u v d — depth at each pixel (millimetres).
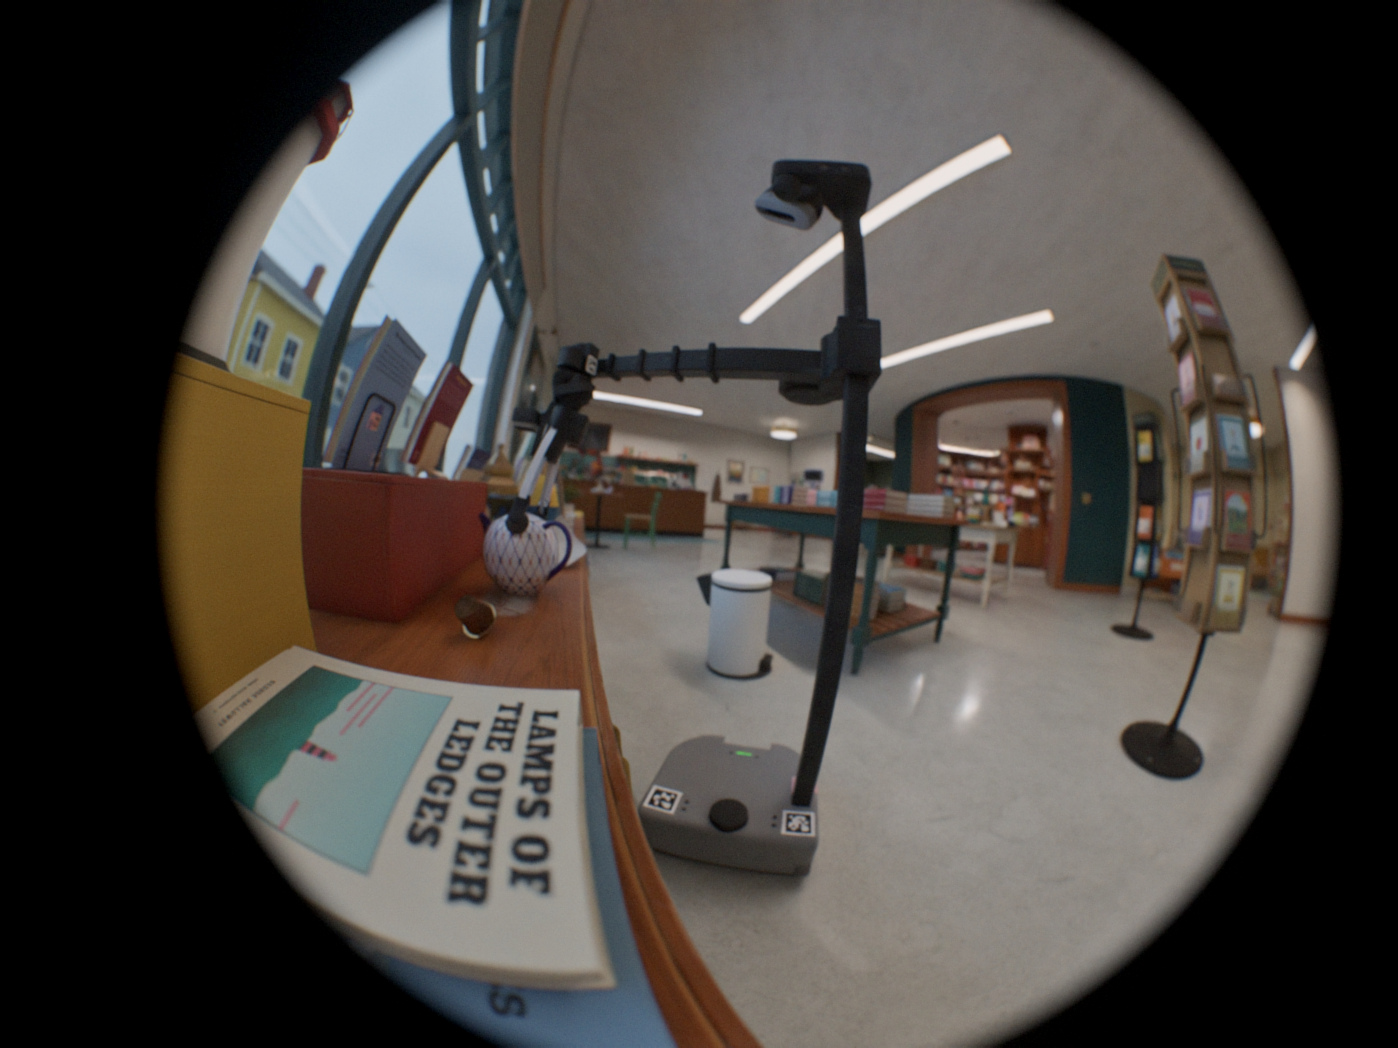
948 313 2630
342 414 234
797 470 9784
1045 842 317
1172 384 1853
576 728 135
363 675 98
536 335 2422
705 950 224
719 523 9171
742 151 1264
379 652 192
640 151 1222
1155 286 451
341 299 314
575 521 1832
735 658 1288
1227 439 285
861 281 473
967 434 6693
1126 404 2518
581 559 834
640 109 906
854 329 457
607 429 7566
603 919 52
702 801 483
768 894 360
